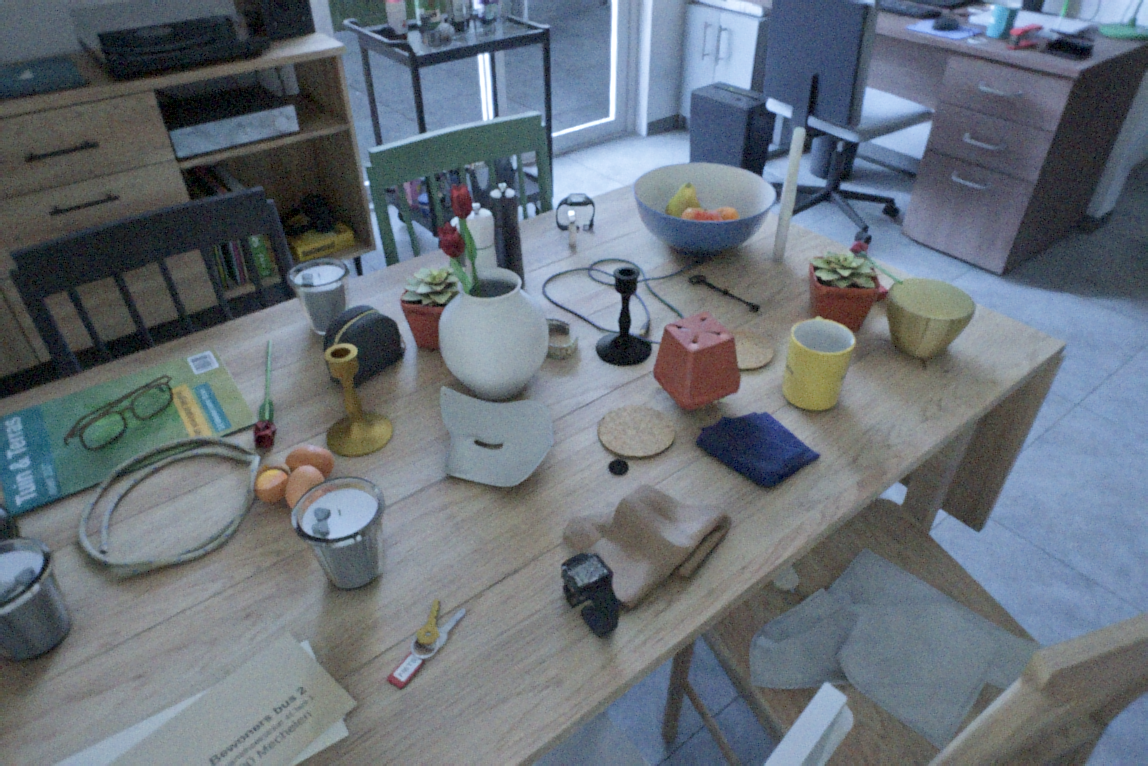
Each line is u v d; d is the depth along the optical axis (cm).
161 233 123.8
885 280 130.3
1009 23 254.5
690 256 137.0
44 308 116.4
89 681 72.2
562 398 105.4
